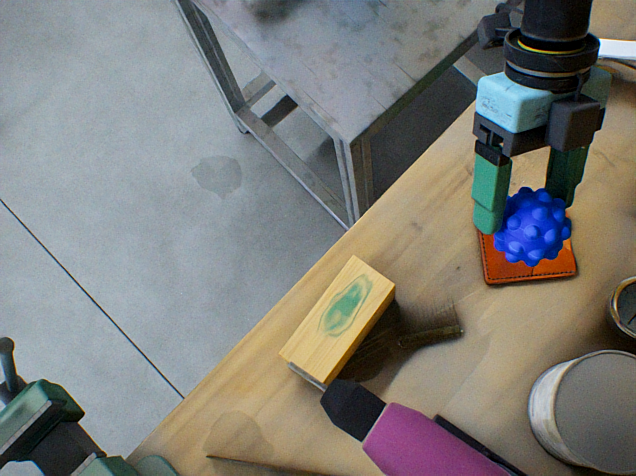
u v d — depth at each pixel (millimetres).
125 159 1789
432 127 1722
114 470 634
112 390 1636
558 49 494
